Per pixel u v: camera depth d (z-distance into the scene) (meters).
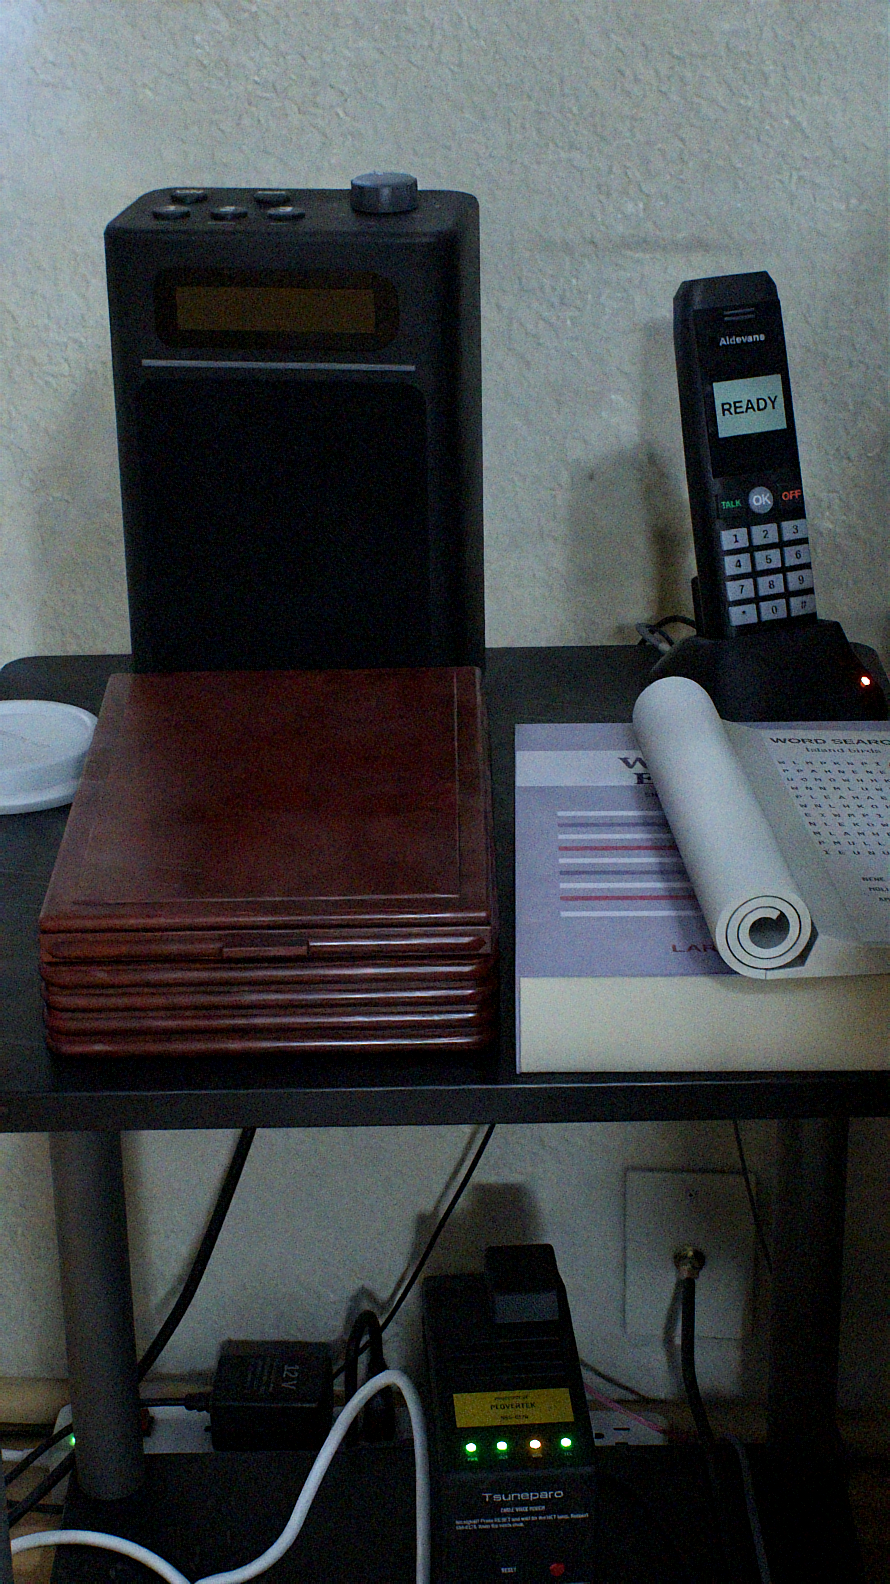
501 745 1.155
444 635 1.136
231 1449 1.494
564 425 1.342
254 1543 1.367
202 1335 1.568
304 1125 0.901
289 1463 1.425
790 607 1.155
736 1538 1.364
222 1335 1.567
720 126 1.280
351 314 1.085
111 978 0.899
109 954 0.896
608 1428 1.510
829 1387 1.380
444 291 1.082
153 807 0.969
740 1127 1.484
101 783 0.992
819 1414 1.383
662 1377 1.551
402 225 1.084
